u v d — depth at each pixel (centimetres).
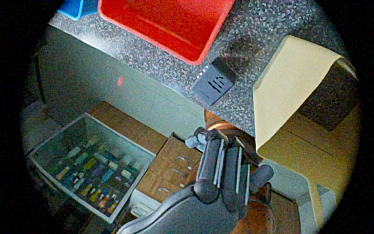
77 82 173.3
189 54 25.6
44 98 225.0
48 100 223.0
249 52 26.0
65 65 164.5
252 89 29.4
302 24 20.9
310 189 13.9
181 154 145.8
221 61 27.8
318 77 10.3
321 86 24.7
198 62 24.0
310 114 28.1
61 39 144.8
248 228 38.6
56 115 239.2
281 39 23.2
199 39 27.1
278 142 18.3
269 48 24.6
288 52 18.6
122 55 34.5
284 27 22.1
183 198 7.9
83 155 146.8
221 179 9.5
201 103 34.9
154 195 109.3
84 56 147.7
